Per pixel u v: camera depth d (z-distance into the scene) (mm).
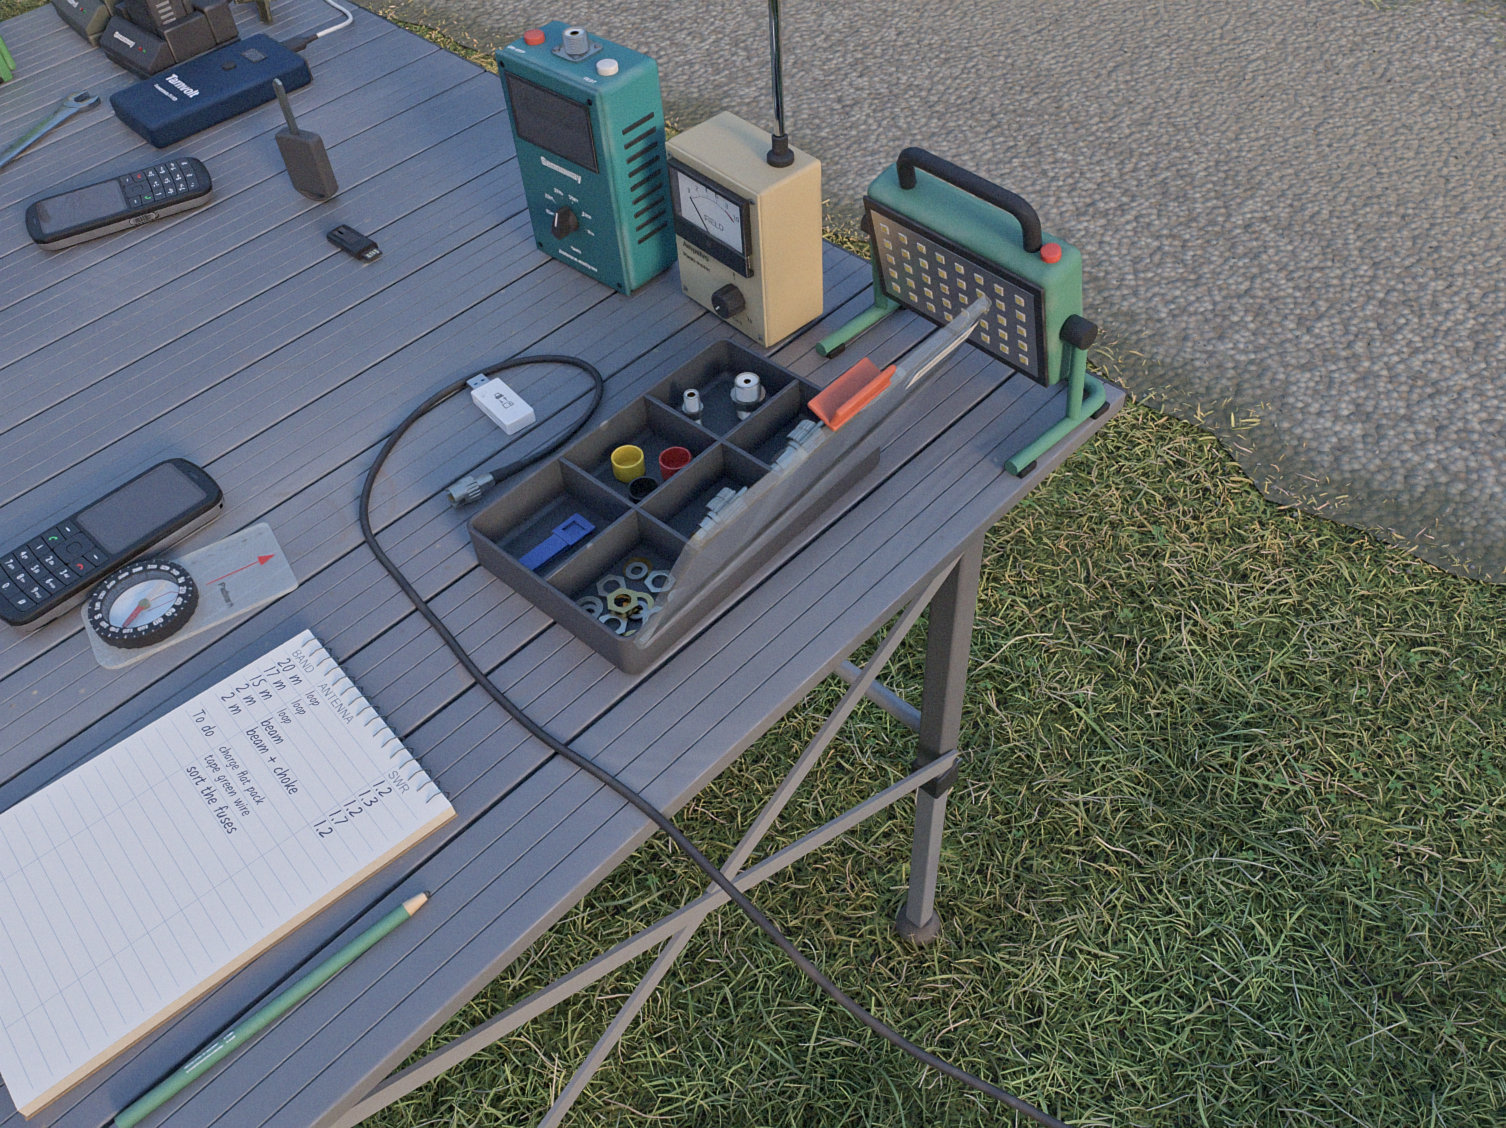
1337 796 1381
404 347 841
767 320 795
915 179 711
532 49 781
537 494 714
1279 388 1813
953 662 932
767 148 757
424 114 1039
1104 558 1612
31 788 622
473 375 807
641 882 1357
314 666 652
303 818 593
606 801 600
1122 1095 1186
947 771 1059
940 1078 1194
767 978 1279
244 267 908
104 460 779
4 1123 516
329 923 566
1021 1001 1250
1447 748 1414
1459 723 1434
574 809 598
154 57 1076
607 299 860
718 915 1317
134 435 793
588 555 670
